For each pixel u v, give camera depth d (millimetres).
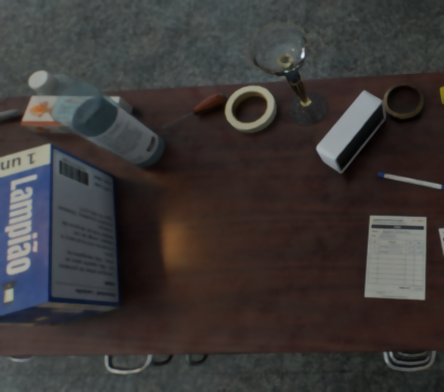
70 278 622
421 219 727
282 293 700
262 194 768
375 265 704
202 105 820
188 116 841
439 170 759
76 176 700
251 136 814
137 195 786
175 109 849
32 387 1544
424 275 692
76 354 690
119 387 1521
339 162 735
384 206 742
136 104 861
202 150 811
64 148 836
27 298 575
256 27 2079
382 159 775
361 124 725
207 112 841
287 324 682
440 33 1981
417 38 1981
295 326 680
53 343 699
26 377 1558
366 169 770
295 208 753
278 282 708
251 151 802
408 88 818
